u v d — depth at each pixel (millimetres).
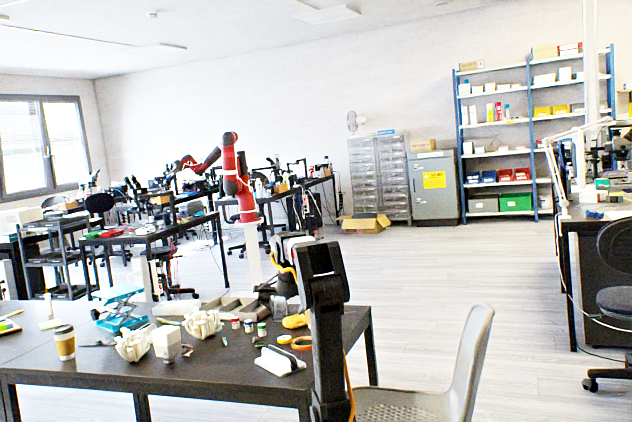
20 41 5937
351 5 5960
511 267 4987
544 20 6767
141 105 9183
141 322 2207
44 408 3289
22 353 2030
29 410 3290
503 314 3897
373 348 2080
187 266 6505
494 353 3305
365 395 1930
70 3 4657
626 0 6442
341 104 7873
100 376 1756
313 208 7763
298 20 6221
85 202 7311
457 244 6054
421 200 7082
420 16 7159
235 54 8384
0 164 7690
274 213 8556
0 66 7347
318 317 1048
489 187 7291
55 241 6097
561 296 4133
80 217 4794
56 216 5348
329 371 1091
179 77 8821
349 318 1974
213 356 1776
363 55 7647
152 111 9119
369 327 2068
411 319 3985
